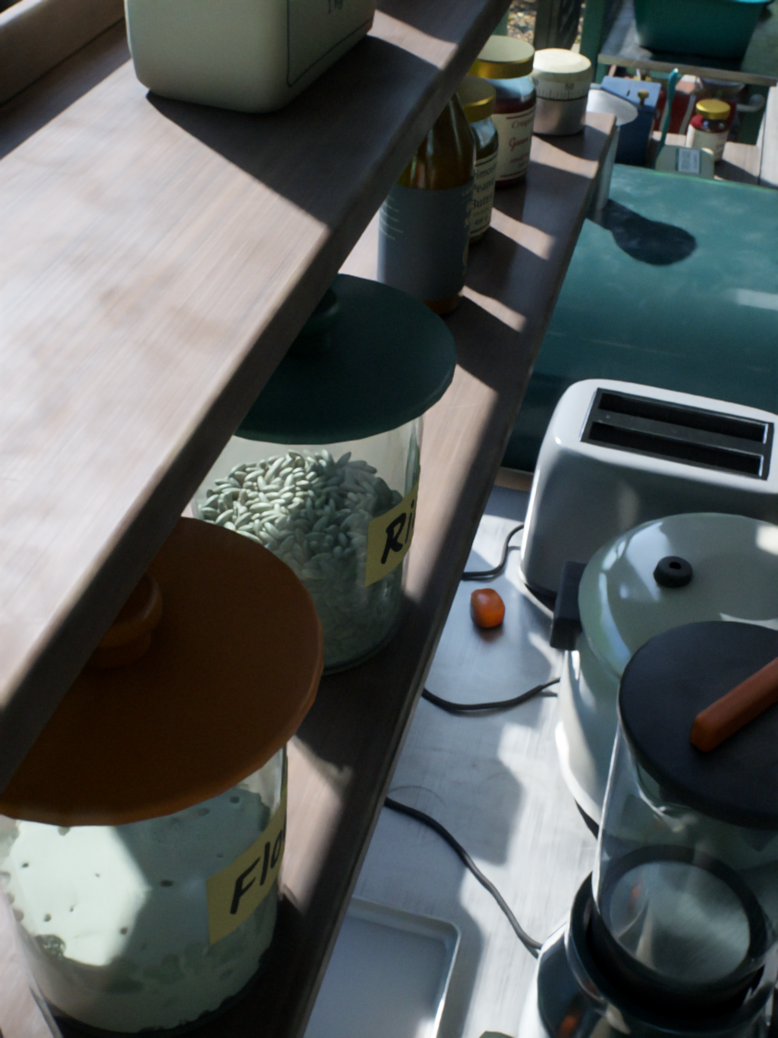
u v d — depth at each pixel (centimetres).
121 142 48.6
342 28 54.7
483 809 110.6
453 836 108.2
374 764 55.8
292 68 50.3
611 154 146.8
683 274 140.4
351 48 57.8
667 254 142.7
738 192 156.1
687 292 139.2
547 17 203.3
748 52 279.9
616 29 288.3
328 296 52.2
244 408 37.7
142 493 31.9
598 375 139.1
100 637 30.4
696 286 139.5
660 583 100.1
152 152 48.0
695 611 97.7
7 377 35.7
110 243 42.1
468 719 118.7
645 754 65.9
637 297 139.6
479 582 133.7
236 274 40.9
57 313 38.5
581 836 108.8
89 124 49.8
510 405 78.3
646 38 277.2
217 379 36.0
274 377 51.2
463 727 117.9
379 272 85.5
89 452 33.1
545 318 87.0
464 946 100.1
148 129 49.6
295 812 53.6
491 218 98.4
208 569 42.1
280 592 41.4
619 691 69.5
